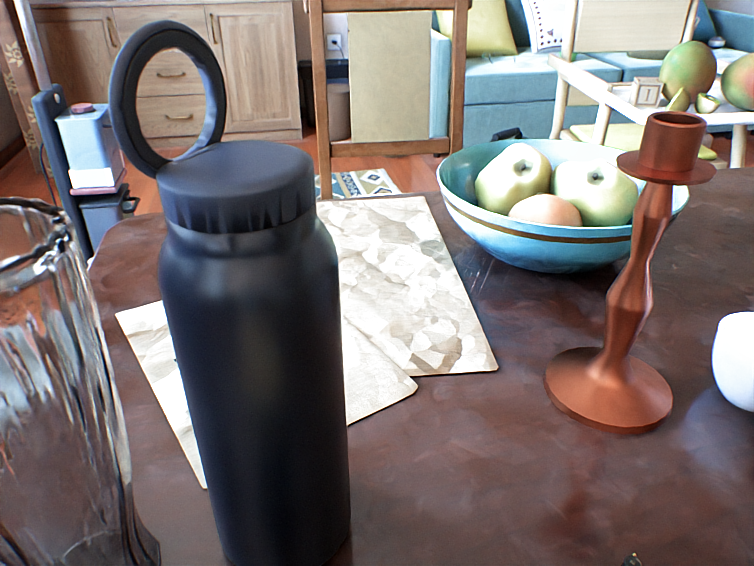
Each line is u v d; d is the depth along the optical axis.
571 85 1.623
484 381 0.440
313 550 0.301
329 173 1.503
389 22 1.366
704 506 0.343
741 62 1.155
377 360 0.457
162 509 0.346
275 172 0.212
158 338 0.488
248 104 3.244
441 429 0.398
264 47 3.106
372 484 0.359
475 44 3.196
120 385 0.441
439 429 0.398
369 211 0.704
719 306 0.522
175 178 0.209
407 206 0.715
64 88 3.047
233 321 0.218
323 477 0.281
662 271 0.576
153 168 0.222
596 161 0.555
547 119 3.041
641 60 3.105
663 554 0.317
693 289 0.547
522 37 3.531
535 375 0.445
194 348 0.231
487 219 0.514
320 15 1.347
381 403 0.418
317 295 0.230
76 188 1.703
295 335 0.230
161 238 0.651
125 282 0.570
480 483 0.359
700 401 0.419
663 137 0.320
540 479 0.361
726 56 3.164
